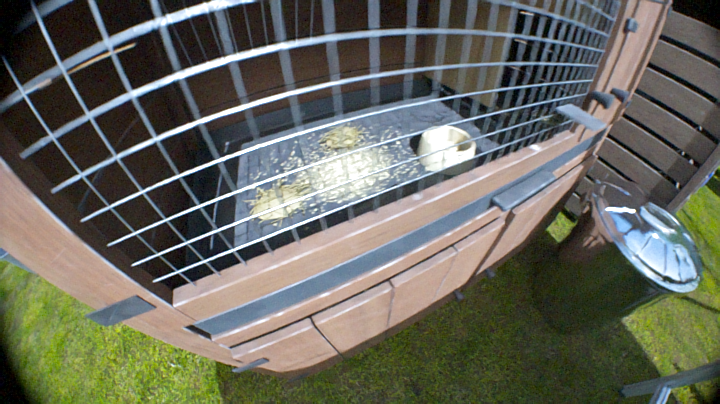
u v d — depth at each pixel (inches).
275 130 23.62
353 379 25.09
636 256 14.78
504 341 27.13
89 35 6.38
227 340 10.46
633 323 24.98
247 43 17.56
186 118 17.94
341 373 25.61
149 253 9.35
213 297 6.71
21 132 3.17
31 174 2.25
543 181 15.19
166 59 14.75
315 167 18.78
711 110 13.45
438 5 21.05
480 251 18.87
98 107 7.32
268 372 17.44
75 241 3.23
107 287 4.30
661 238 14.38
